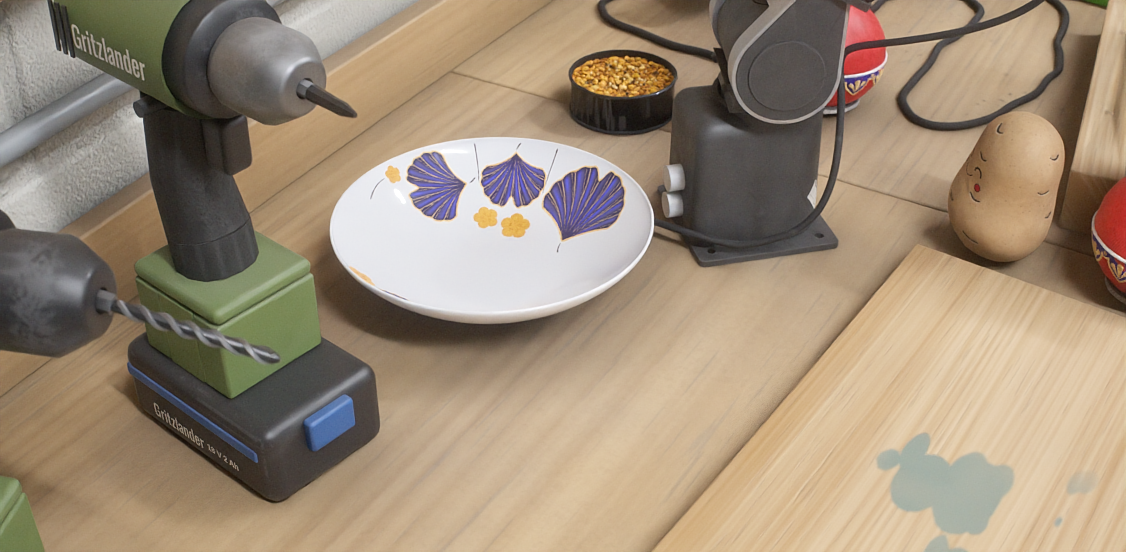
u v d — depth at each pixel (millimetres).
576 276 815
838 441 697
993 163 802
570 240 844
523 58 1075
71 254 442
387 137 977
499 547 664
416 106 1013
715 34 853
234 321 656
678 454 716
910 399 723
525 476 703
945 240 875
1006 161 794
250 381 680
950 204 847
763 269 848
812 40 774
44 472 701
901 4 1163
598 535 670
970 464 681
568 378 765
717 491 669
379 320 807
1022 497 663
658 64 1011
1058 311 784
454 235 854
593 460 713
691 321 807
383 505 686
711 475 704
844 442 696
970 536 642
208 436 692
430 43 1020
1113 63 985
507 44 1094
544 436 727
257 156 886
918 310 785
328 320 807
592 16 1136
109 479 698
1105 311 784
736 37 795
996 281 808
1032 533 643
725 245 846
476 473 705
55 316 436
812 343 790
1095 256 809
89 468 704
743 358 779
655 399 751
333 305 819
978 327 772
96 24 600
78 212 791
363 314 812
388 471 706
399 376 766
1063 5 1157
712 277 842
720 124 819
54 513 677
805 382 734
